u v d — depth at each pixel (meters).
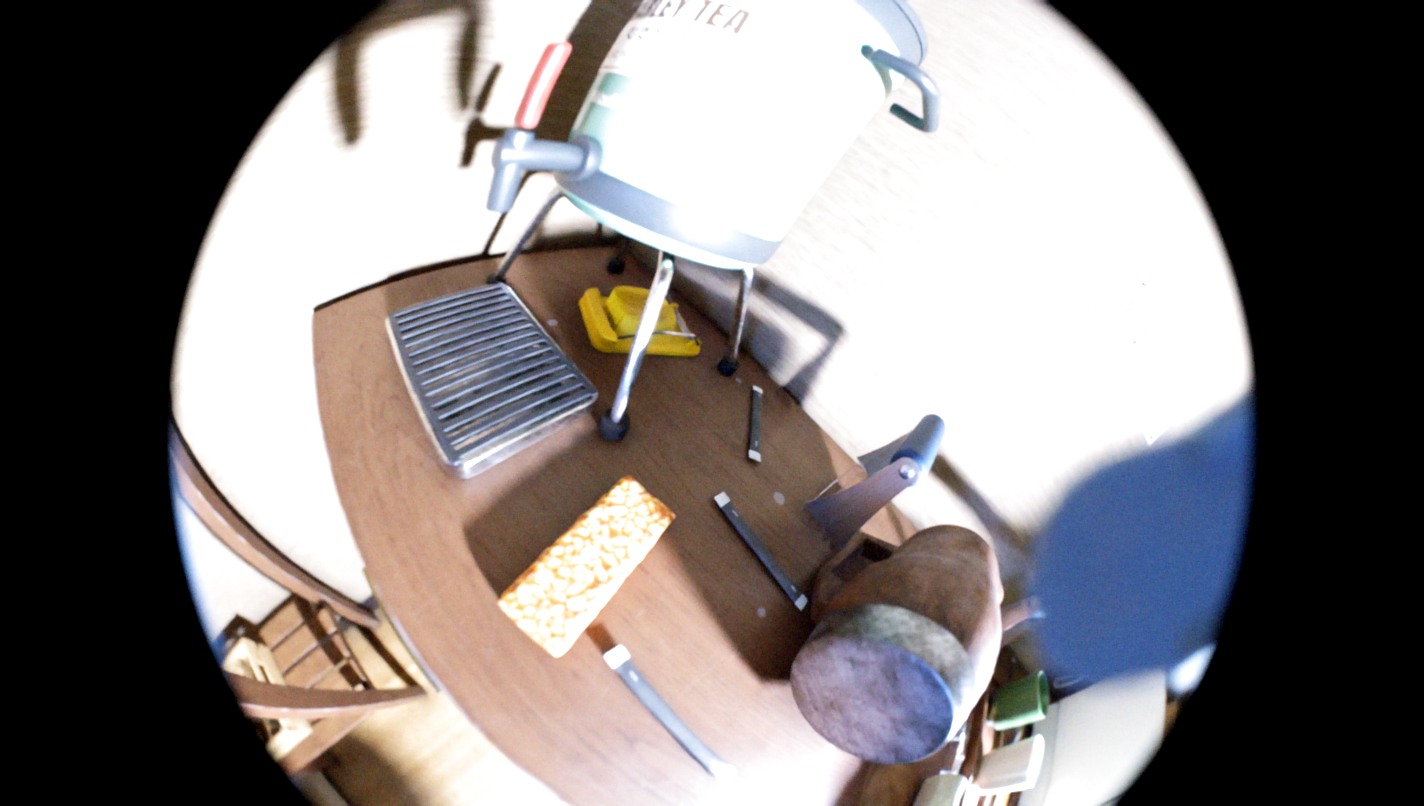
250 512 0.115
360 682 0.232
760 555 0.247
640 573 0.199
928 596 0.144
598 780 0.106
